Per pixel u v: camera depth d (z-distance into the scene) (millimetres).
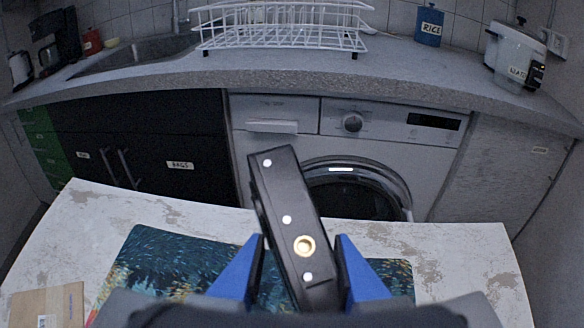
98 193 423
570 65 448
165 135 646
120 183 805
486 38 835
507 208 674
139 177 767
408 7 844
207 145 651
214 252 342
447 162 633
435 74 506
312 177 658
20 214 931
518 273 279
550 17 472
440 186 686
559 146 492
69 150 745
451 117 548
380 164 674
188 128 624
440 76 499
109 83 513
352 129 583
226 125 627
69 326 198
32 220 1045
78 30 873
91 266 294
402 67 520
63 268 275
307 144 653
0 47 611
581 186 432
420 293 289
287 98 578
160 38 912
